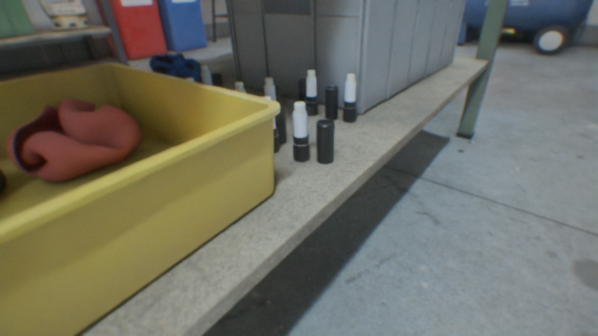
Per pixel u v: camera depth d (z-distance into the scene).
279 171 0.333
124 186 0.170
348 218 0.592
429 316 0.414
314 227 0.275
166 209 0.198
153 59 0.596
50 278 0.155
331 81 0.477
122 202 0.172
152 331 0.181
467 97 0.830
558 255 0.498
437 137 0.889
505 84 1.319
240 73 0.614
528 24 1.853
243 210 0.263
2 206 0.288
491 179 0.693
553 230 0.548
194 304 0.195
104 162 0.323
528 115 1.012
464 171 0.726
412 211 0.604
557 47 1.743
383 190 0.669
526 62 1.655
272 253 0.233
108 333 0.180
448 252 0.510
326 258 0.507
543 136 0.874
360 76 0.440
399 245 0.527
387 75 0.495
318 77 0.490
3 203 0.292
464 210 0.602
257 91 0.593
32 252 0.145
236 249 0.235
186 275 0.215
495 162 0.758
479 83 0.798
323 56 0.468
